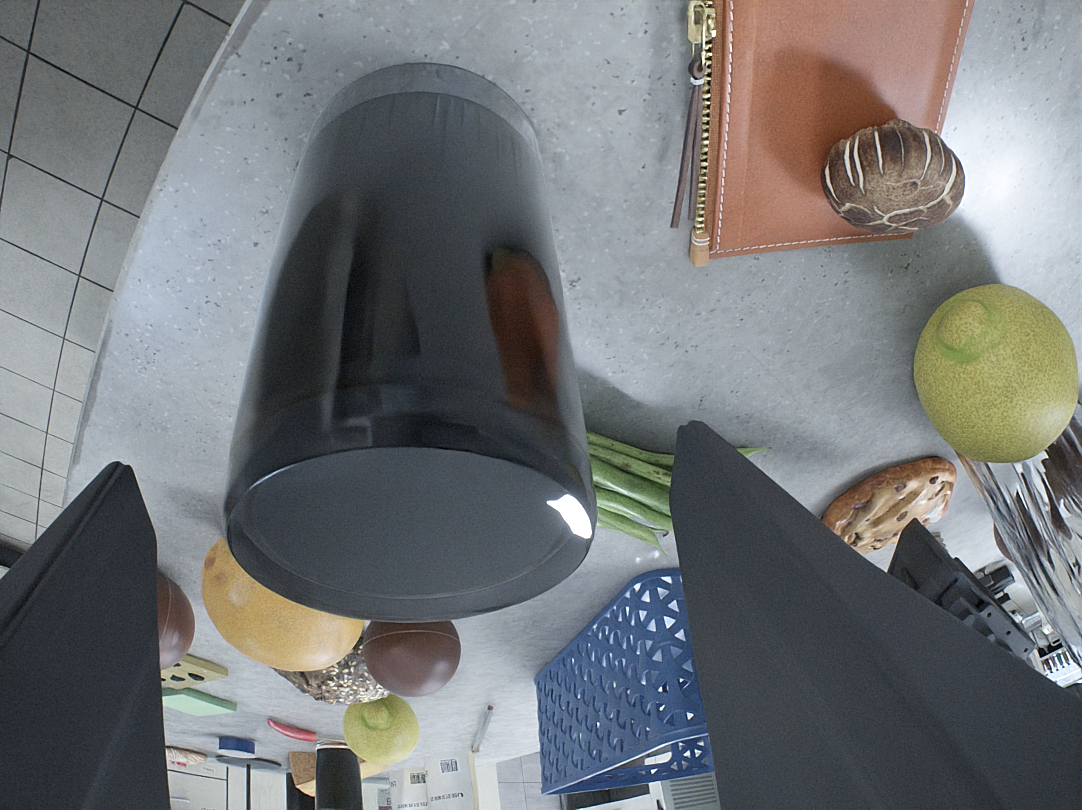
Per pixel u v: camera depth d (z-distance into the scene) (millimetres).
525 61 148
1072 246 214
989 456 218
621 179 180
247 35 128
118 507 58
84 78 723
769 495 57
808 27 138
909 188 148
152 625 61
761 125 162
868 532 365
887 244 209
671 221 181
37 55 676
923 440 324
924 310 239
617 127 166
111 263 1001
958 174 146
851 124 162
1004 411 194
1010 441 202
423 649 352
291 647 267
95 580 51
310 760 819
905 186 148
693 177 173
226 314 198
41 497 1536
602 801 3708
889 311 237
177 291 187
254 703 582
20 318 1040
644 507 280
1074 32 140
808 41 141
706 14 135
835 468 332
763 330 238
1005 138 172
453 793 825
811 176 176
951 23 136
